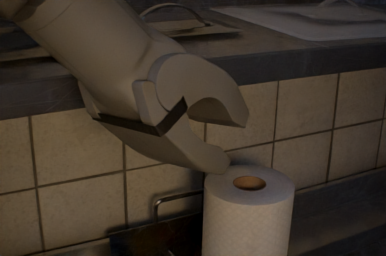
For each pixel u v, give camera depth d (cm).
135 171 94.1
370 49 68.6
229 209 71.0
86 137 87.7
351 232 107.0
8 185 83.9
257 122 102.9
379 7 100.9
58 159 86.6
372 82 114.3
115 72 38.3
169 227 92.1
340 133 114.6
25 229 87.8
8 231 86.4
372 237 109.5
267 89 101.4
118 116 43.0
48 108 51.3
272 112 103.8
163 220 100.4
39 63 55.3
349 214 113.8
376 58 69.6
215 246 74.5
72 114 85.2
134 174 94.2
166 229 91.9
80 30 35.6
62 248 89.6
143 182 95.6
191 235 94.9
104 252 92.3
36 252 90.1
